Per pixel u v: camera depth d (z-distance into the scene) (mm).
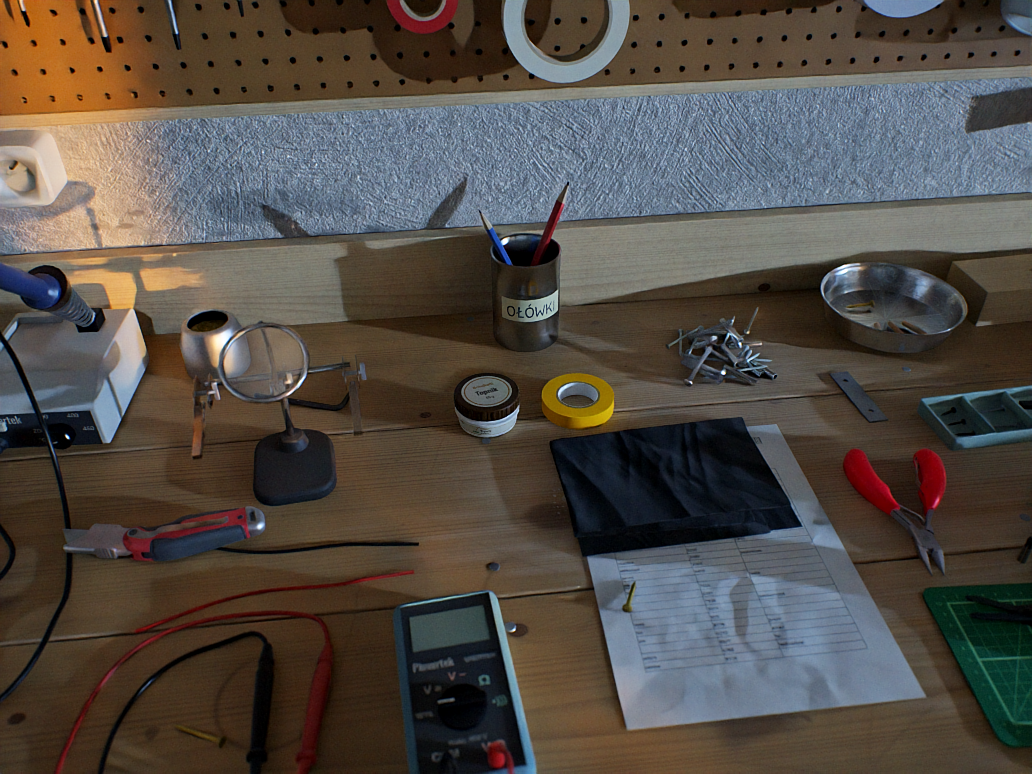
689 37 844
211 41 798
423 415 856
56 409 791
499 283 903
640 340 956
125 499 767
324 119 877
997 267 985
